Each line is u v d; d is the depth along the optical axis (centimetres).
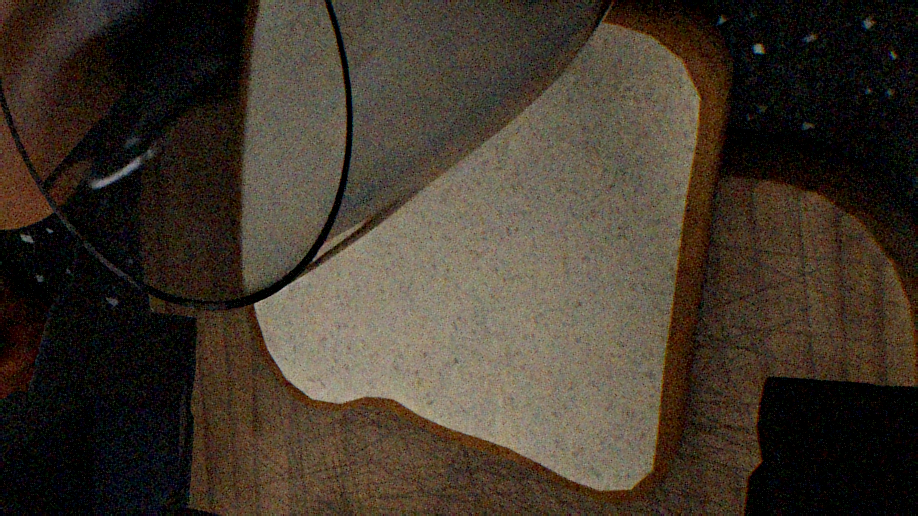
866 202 49.3
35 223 64.3
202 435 61.6
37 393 21.3
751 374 51.8
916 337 49.5
